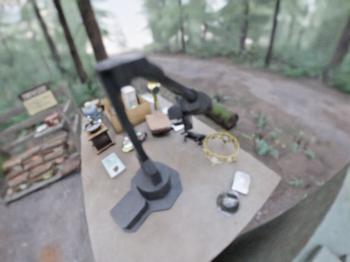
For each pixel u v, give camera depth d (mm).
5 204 1131
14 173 1354
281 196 1106
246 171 474
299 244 180
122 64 170
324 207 191
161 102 1060
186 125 499
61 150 1707
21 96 878
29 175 1387
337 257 111
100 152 643
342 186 172
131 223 337
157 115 747
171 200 416
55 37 7101
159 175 364
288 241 228
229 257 524
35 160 1523
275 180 416
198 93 360
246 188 403
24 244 832
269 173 446
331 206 169
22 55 6136
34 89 929
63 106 1822
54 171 1506
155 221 371
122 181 504
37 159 1578
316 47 7232
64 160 1685
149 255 290
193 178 487
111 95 204
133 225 351
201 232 329
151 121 708
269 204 1078
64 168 1554
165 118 717
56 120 1080
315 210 219
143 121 842
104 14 9743
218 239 305
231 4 8201
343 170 199
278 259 200
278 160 1480
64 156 1684
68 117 1439
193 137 653
